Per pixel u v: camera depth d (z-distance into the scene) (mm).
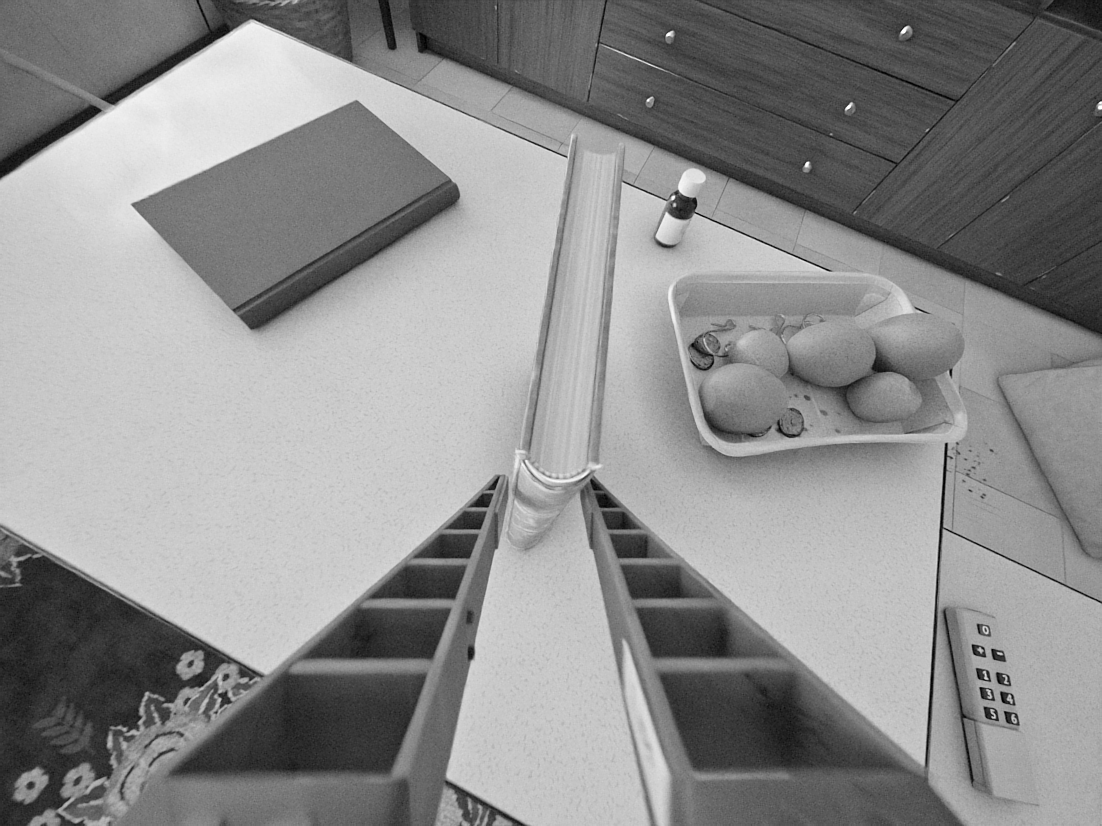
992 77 1053
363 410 347
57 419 318
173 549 293
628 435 365
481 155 480
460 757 266
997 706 434
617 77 1417
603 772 271
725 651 80
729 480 359
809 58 1171
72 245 377
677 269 446
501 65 1550
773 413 334
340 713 64
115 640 825
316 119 435
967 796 417
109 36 1260
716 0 1156
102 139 428
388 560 305
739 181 1578
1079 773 436
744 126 1374
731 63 1254
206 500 308
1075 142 1083
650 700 59
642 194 484
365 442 337
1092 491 1115
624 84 1425
